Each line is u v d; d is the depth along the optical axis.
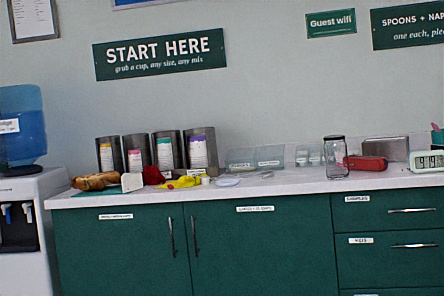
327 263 2.898
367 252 2.851
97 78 3.663
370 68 3.323
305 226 2.902
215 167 3.256
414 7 3.227
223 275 3.019
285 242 2.932
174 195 3.002
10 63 3.793
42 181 3.367
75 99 3.724
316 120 3.418
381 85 3.320
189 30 3.521
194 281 3.056
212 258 3.022
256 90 3.473
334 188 2.827
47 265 3.360
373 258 2.848
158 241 3.075
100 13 3.628
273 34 3.418
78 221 3.160
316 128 3.422
